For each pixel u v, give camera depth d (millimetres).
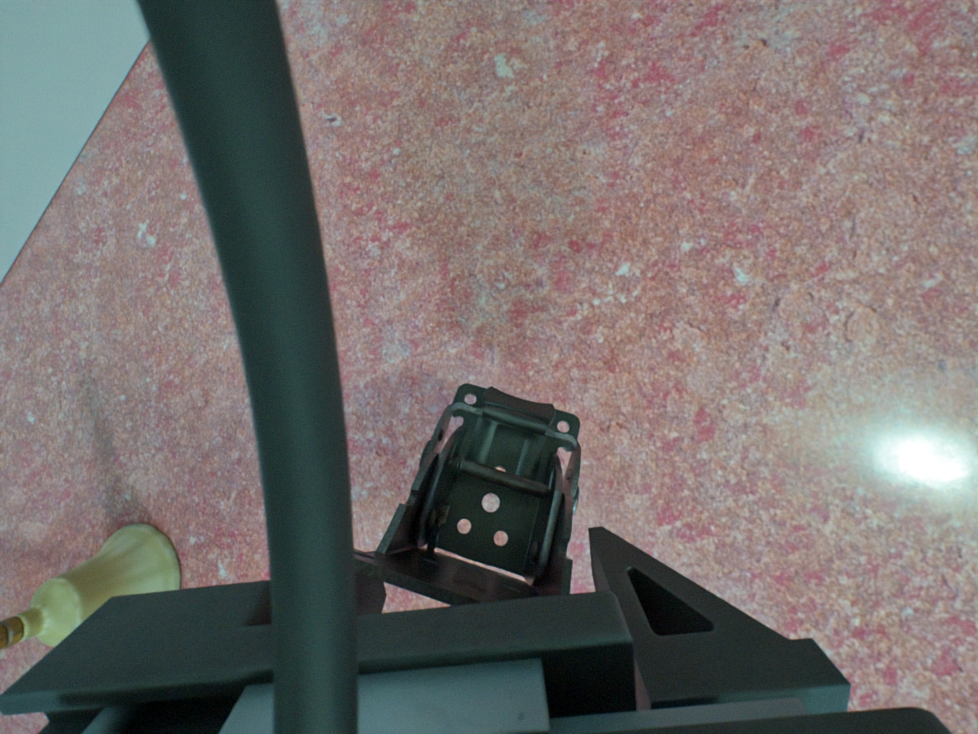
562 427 243
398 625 55
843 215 217
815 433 213
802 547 211
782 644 69
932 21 213
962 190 205
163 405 314
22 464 345
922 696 196
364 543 268
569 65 257
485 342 258
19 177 332
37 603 251
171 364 315
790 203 223
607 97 250
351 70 294
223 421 300
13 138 316
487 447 173
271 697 50
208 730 54
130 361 324
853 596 205
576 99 254
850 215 216
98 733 51
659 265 237
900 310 208
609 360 240
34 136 325
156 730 55
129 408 322
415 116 280
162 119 333
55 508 333
